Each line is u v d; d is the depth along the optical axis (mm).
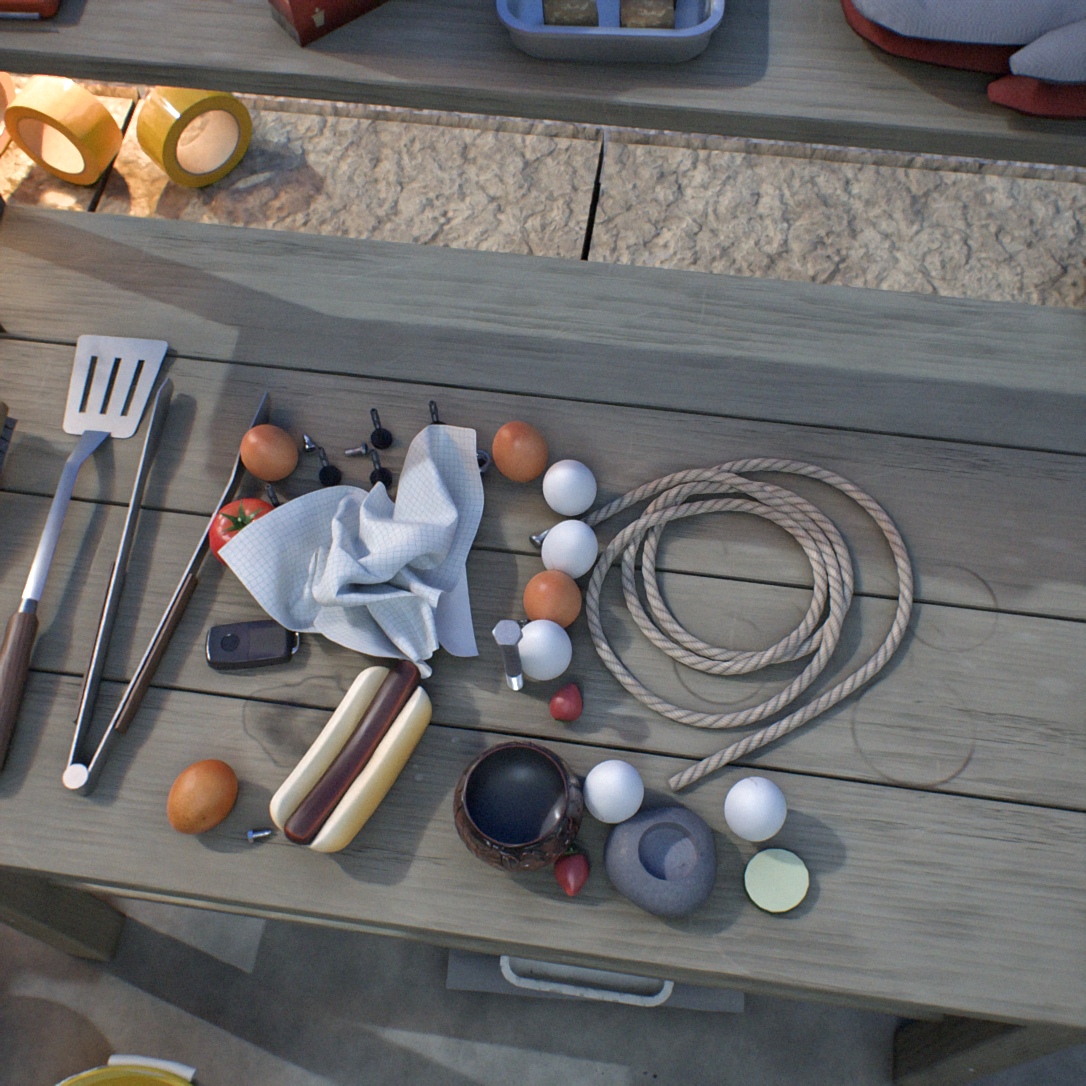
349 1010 1620
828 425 1075
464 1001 1620
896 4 721
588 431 1079
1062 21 705
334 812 899
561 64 775
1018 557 1013
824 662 966
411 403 1097
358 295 1151
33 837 938
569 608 961
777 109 753
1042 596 997
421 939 1401
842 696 957
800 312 1126
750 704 966
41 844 936
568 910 902
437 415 1056
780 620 996
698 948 887
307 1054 1598
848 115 749
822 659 966
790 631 991
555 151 1464
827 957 882
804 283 1141
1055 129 738
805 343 1112
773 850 907
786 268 1376
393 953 1649
